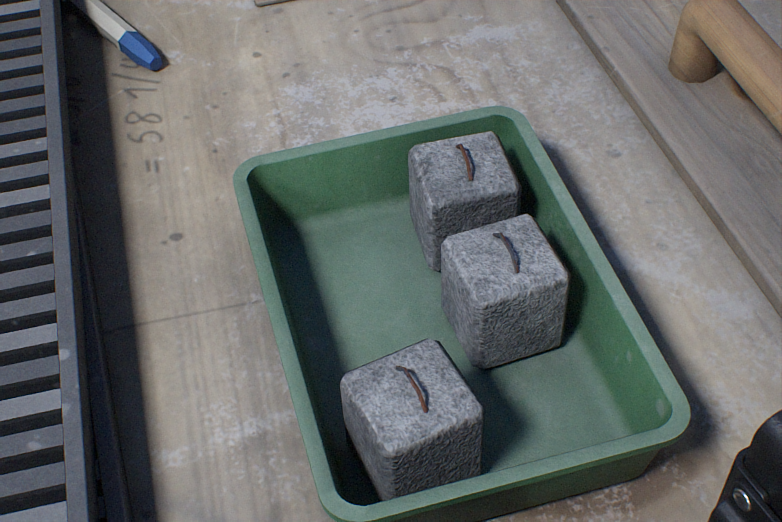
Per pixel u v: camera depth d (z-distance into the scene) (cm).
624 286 53.6
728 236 54.7
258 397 50.0
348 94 64.3
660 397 44.3
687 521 45.0
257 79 65.5
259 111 63.6
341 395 44.7
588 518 45.3
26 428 45.4
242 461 47.8
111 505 44.2
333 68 66.0
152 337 52.6
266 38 68.2
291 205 55.8
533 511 45.6
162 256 56.2
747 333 51.4
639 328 46.1
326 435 47.3
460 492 41.2
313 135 62.0
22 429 45.4
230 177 59.9
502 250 48.1
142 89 65.3
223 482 47.1
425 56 66.4
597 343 49.2
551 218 52.3
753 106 60.3
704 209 56.6
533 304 47.4
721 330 51.6
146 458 48.1
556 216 51.7
